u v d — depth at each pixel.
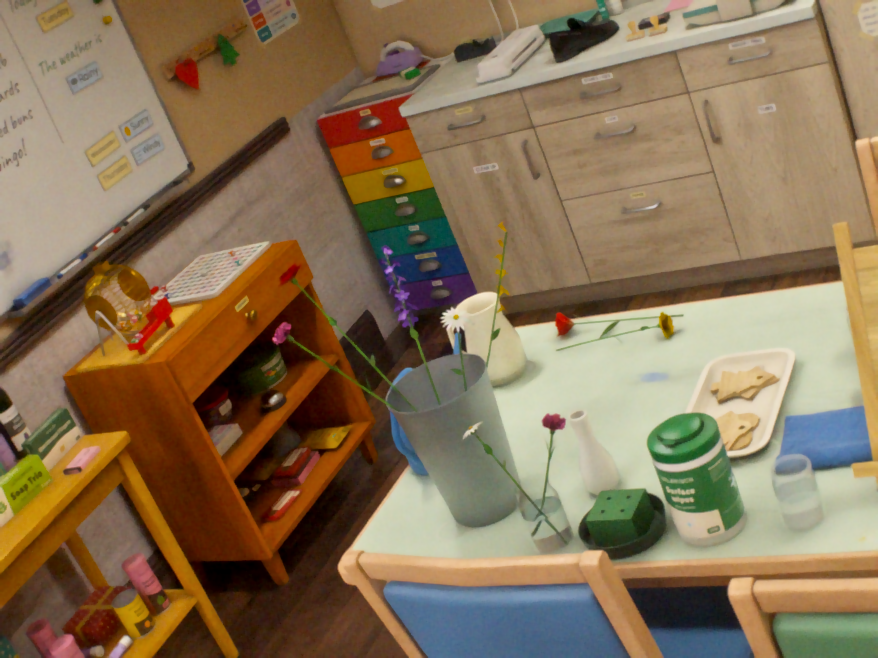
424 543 2.219
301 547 3.884
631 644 1.767
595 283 4.594
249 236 4.432
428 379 2.236
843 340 2.269
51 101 3.708
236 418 3.903
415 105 4.413
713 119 3.998
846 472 1.926
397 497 2.397
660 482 1.900
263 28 4.628
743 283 4.299
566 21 4.592
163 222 4.044
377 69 4.984
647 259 4.375
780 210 4.066
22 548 2.880
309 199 4.748
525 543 2.101
